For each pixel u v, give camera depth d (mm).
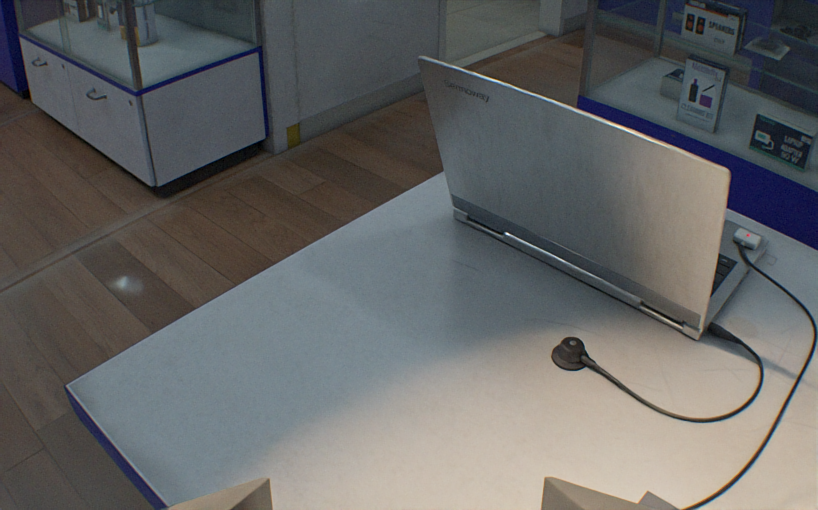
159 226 2240
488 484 520
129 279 2018
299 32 2451
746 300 692
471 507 503
